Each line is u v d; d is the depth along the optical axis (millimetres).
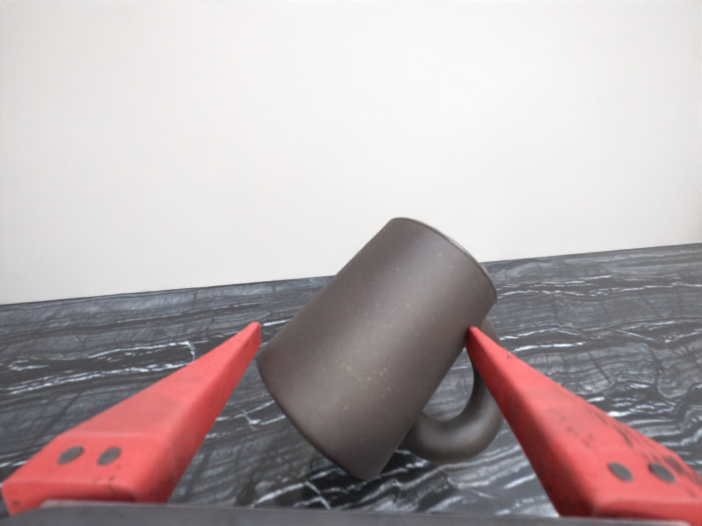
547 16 255
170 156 274
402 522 54
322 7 228
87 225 301
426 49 255
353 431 114
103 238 312
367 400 117
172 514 54
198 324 321
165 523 53
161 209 303
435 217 363
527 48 267
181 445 82
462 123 299
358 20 236
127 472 67
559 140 327
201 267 353
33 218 288
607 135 333
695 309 352
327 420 113
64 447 72
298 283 379
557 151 335
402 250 142
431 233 143
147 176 281
